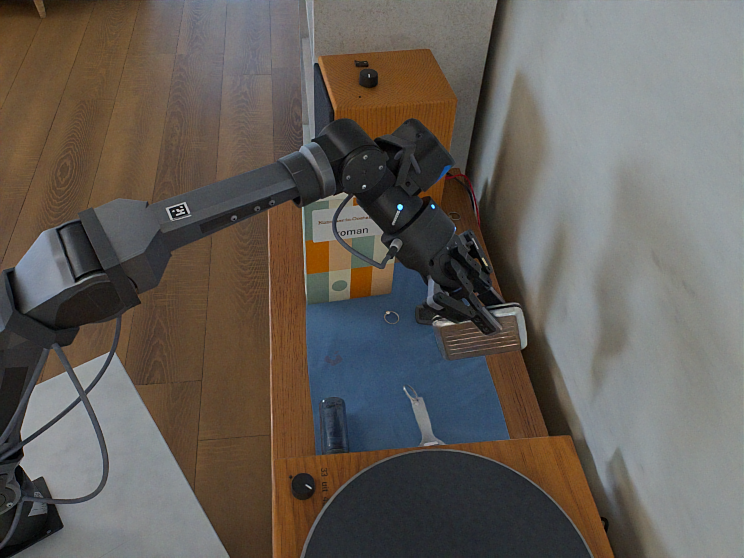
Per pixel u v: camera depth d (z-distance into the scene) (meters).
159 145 2.272
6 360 0.597
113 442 0.876
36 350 0.606
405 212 0.720
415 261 0.733
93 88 2.490
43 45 2.682
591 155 0.816
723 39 0.563
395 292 1.025
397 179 0.696
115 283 0.577
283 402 0.882
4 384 0.614
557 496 0.731
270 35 2.836
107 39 2.741
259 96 2.510
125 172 2.164
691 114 0.612
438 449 0.741
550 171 0.947
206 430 1.540
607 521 0.754
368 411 0.878
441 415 0.879
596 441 0.845
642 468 0.734
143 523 0.805
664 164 0.659
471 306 0.759
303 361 0.929
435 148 0.702
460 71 1.173
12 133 2.276
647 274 0.701
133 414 0.906
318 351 0.941
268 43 2.787
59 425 0.889
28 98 2.423
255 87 2.551
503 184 1.158
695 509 0.639
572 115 0.865
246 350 1.701
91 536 0.792
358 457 0.751
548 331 0.986
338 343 0.952
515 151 1.088
